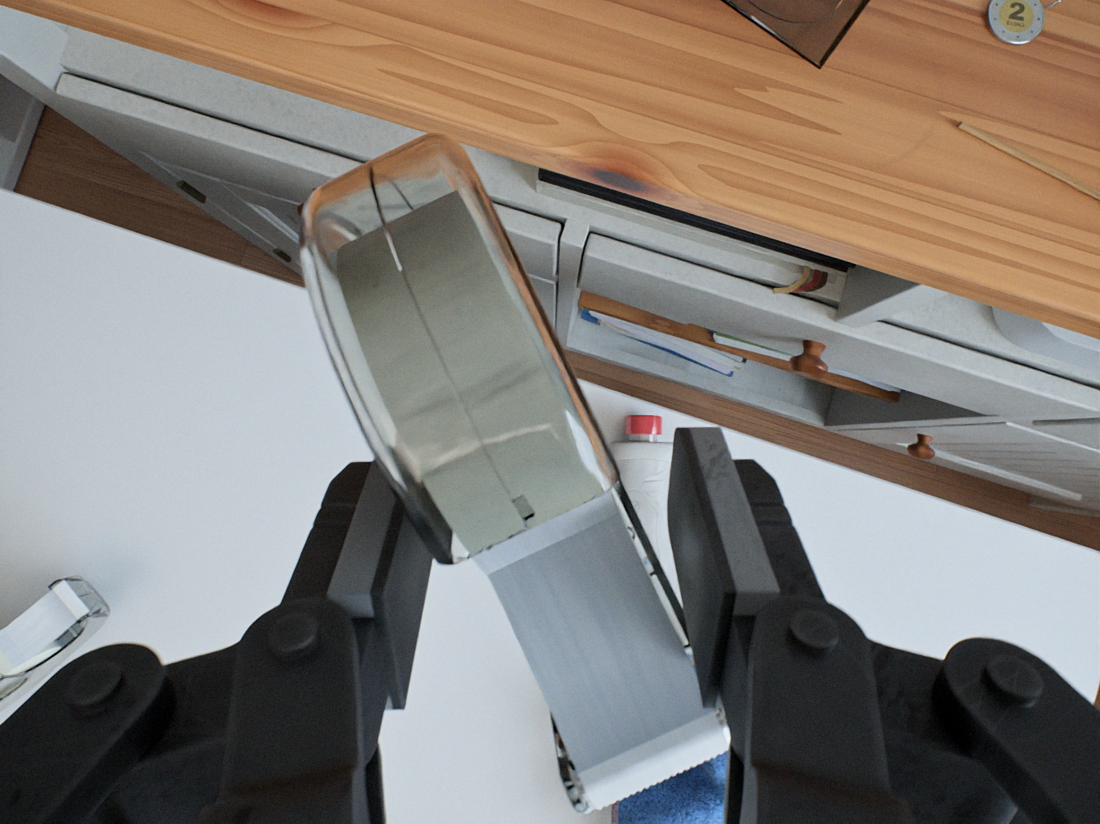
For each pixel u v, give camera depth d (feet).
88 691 0.230
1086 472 2.779
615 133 1.041
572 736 0.335
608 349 3.619
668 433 1.414
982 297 1.081
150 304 1.430
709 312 1.978
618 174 1.050
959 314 1.770
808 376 1.941
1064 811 0.201
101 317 1.428
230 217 2.867
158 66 1.808
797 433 4.161
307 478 1.408
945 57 1.049
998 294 1.051
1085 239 1.032
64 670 0.243
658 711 0.333
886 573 1.398
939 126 1.042
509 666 1.386
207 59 1.095
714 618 0.291
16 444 1.412
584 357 4.188
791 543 0.316
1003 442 2.554
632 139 1.040
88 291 1.431
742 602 0.279
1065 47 1.050
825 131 1.041
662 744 0.330
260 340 1.425
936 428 2.688
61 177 4.252
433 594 1.394
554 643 0.340
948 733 0.239
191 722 0.244
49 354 1.423
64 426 1.414
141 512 1.404
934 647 1.389
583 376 4.181
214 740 0.239
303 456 1.411
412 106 1.047
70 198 4.244
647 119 1.042
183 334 1.426
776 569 0.303
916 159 1.039
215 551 1.399
